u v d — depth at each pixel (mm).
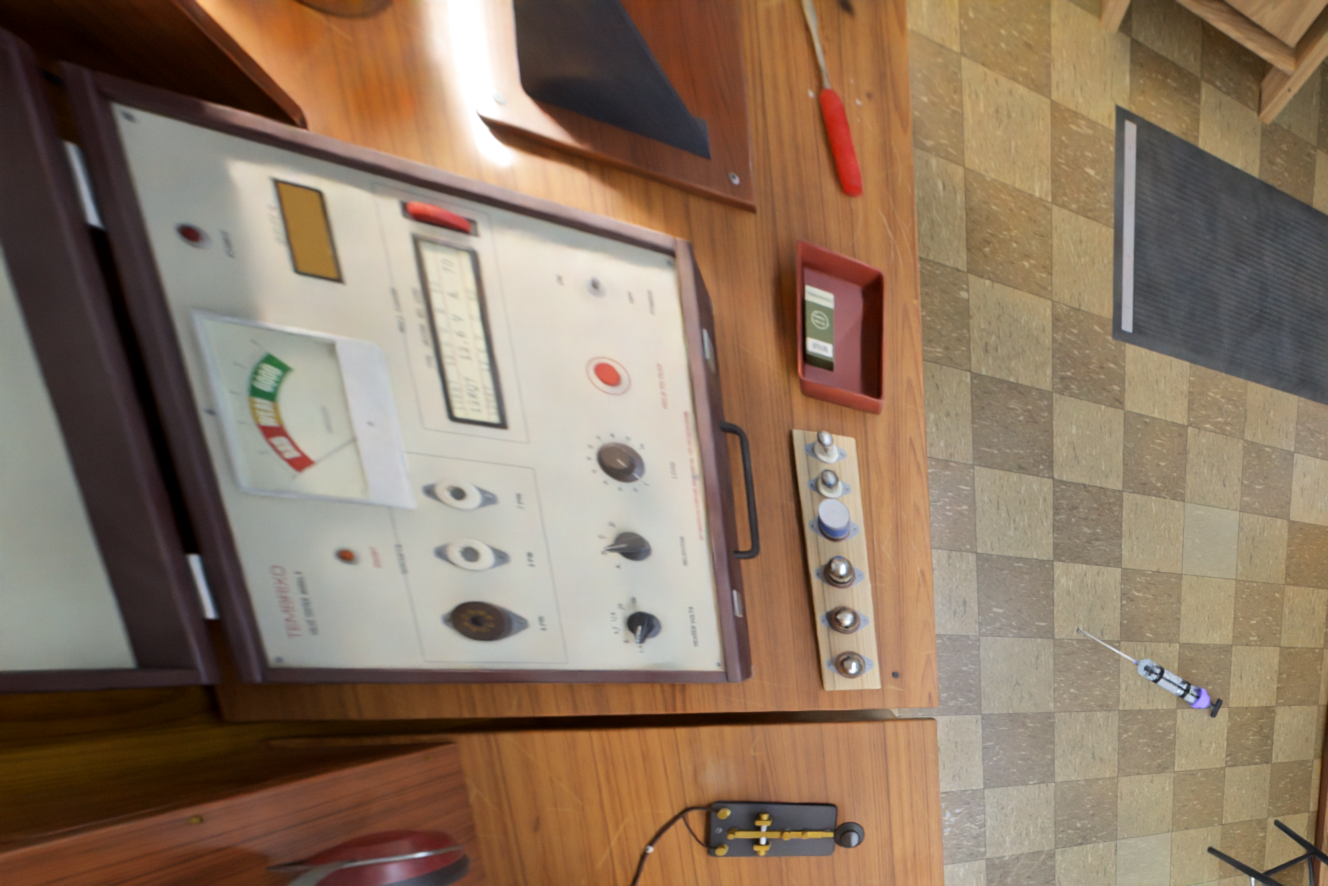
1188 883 2153
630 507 581
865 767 857
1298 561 2109
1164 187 1622
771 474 714
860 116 689
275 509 479
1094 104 1502
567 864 716
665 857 762
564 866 715
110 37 432
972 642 1615
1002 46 1383
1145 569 1824
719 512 606
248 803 418
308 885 393
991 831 1748
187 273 438
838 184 691
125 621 441
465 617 532
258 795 426
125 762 492
